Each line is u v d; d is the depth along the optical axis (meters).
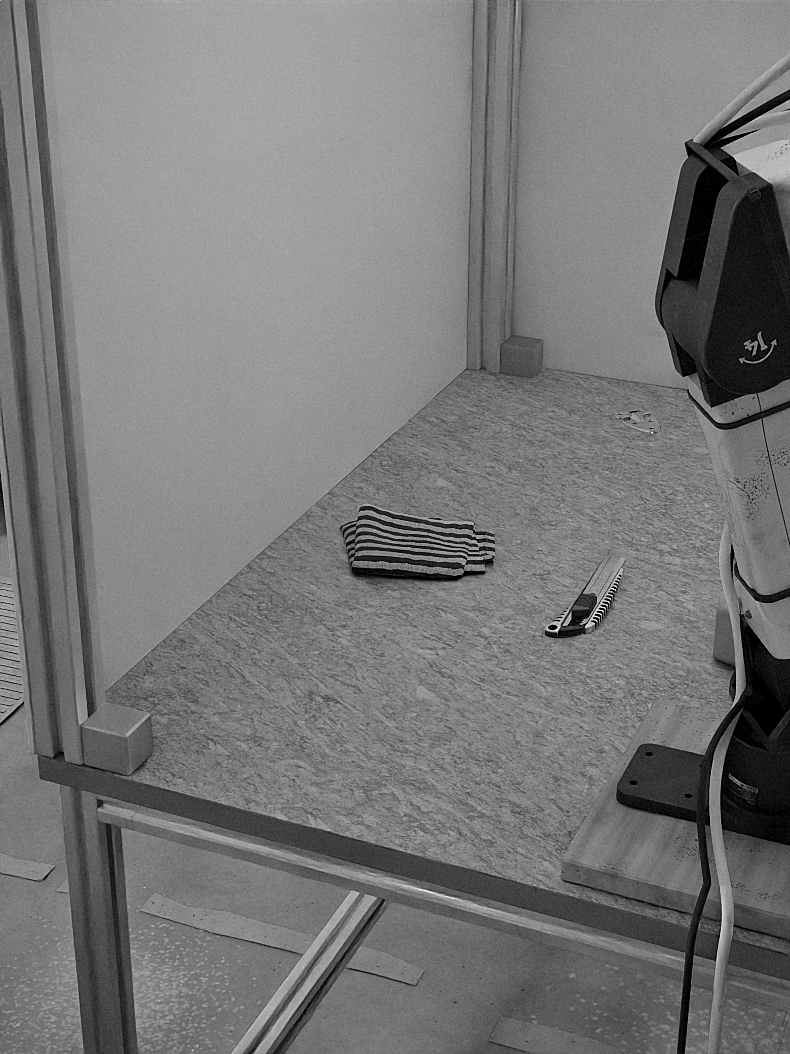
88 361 1.330
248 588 1.600
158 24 1.338
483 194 1.990
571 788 1.322
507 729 1.394
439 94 1.862
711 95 1.882
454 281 1.998
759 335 1.055
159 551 1.482
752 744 1.218
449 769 1.344
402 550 1.625
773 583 1.158
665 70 1.891
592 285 2.022
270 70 1.512
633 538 1.691
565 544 1.680
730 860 1.215
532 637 1.522
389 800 1.308
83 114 1.267
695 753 1.313
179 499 1.498
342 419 1.780
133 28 1.307
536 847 1.258
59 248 1.197
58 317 1.217
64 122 1.248
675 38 1.874
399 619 1.550
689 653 1.499
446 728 1.395
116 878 1.425
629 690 1.446
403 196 1.822
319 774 1.338
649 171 1.942
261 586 1.603
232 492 1.586
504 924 1.256
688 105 1.896
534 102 1.963
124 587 1.439
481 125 1.955
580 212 1.992
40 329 1.196
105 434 1.371
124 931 1.452
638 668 1.477
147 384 1.416
